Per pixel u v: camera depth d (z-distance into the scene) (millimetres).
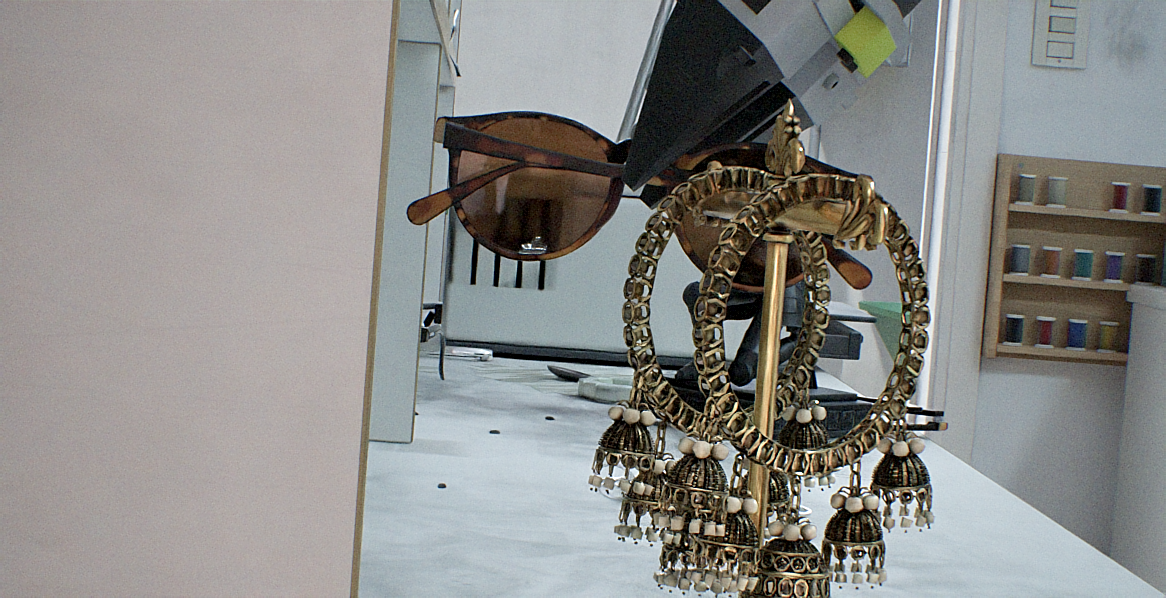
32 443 607
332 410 608
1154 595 1158
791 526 701
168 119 603
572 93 8286
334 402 608
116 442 607
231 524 609
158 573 610
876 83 8317
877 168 8336
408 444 1516
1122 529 4050
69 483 607
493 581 1066
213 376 607
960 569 1195
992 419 4157
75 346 605
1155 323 3946
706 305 677
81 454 607
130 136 603
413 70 1502
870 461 1610
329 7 602
